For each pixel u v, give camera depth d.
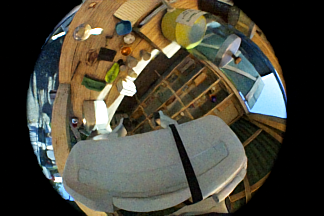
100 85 0.397
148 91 2.329
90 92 0.419
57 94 0.159
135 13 0.147
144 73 1.697
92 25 0.106
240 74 0.719
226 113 1.159
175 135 0.061
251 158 0.257
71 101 0.332
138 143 0.061
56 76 0.385
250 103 0.617
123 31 0.208
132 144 0.060
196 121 0.076
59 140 0.109
